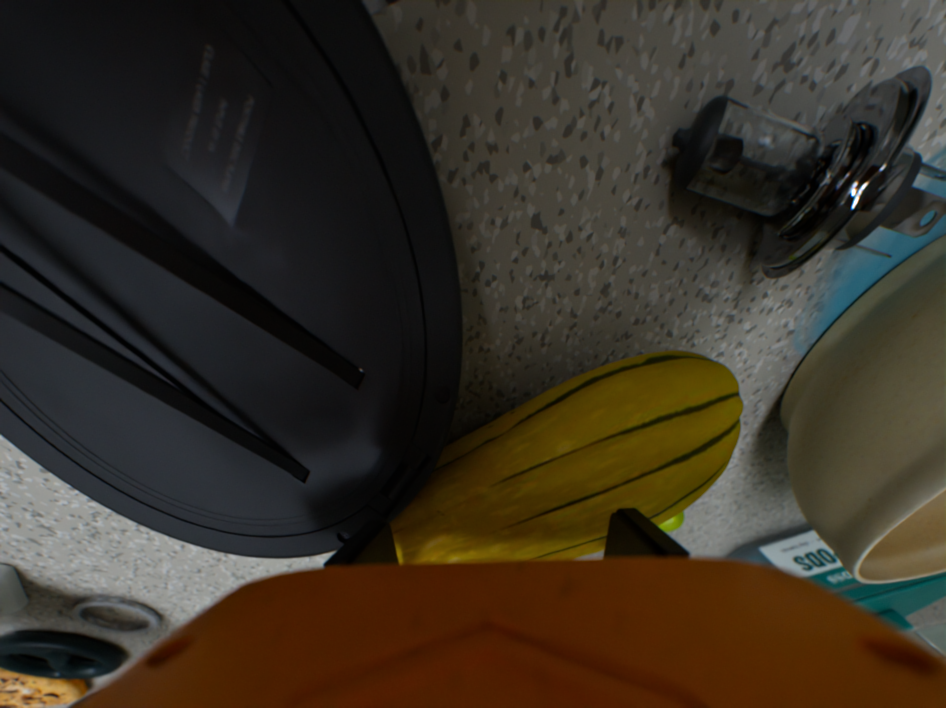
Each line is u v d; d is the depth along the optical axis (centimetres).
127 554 19.3
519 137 9.7
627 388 11.1
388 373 9.9
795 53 9.4
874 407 12.7
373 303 8.9
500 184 10.4
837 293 14.8
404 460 11.5
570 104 9.4
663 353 11.9
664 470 11.5
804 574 28.2
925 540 18.3
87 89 6.5
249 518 12.2
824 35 9.2
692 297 13.9
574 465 11.6
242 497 11.7
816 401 15.4
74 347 7.3
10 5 5.9
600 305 13.5
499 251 11.6
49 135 6.8
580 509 12.3
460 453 14.0
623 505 12.0
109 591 21.5
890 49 9.6
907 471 11.8
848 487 13.9
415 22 8.0
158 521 11.9
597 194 10.9
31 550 17.9
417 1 7.8
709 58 9.2
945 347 11.0
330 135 7.1
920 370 11.5
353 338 9.3
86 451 10.3
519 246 11.6
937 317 11.4
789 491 26.2
